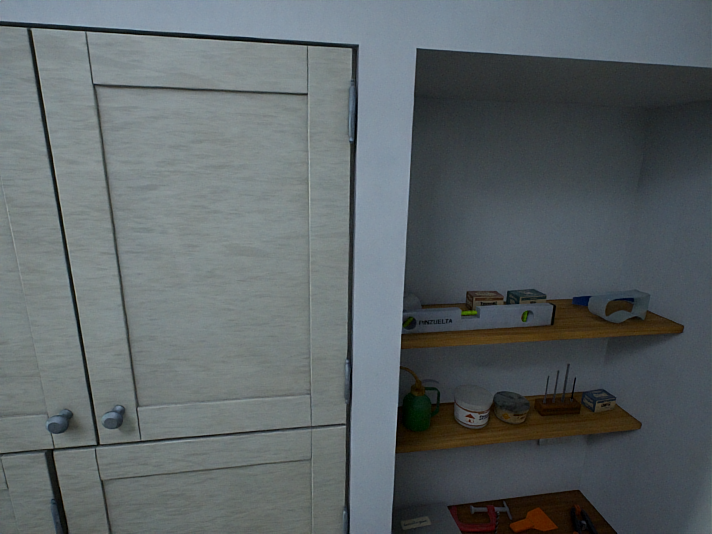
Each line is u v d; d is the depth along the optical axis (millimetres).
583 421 1132
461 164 1031
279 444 671
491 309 946
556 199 1099
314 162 564
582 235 1140
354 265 616
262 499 700
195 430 640
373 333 647
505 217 1088
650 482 1110
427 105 979
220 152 547
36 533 640
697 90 816
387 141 573
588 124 1059
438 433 1070
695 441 983
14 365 574
